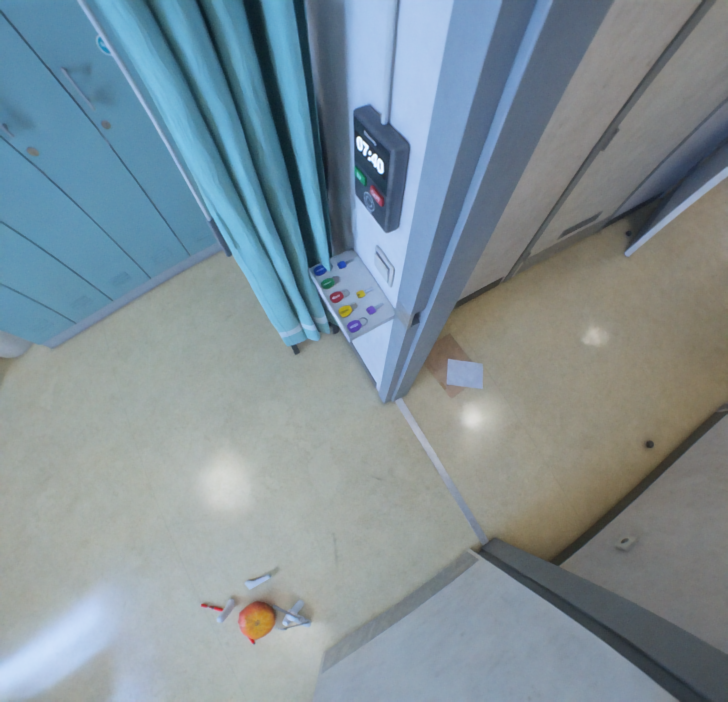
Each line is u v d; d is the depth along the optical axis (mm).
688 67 936
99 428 1740
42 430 1724
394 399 1769
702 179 1697
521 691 634
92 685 1350
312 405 1816
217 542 1581
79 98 1020
